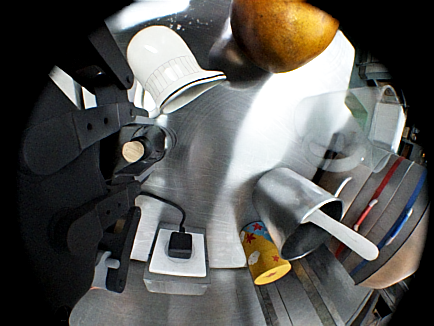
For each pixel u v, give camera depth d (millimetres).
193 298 267
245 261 368
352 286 365
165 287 152
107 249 55
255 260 204
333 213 153
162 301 234
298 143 193
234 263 363
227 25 83
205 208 234
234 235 289
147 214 221
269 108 158
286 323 237
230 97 144
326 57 105
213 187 214
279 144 190
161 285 147
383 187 161
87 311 127
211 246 298
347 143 324
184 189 207
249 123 167
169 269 150
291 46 58
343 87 135
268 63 85
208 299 276
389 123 652
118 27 52
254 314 259
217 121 160
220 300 281
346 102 738
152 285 145
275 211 156
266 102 153
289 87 141
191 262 172
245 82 135
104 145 142
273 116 164
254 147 187
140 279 260
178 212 229
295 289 349
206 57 110
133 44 52
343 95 144
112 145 146
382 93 537
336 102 153
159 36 53
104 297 176
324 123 176
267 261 188
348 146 291
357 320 256
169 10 56
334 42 82
